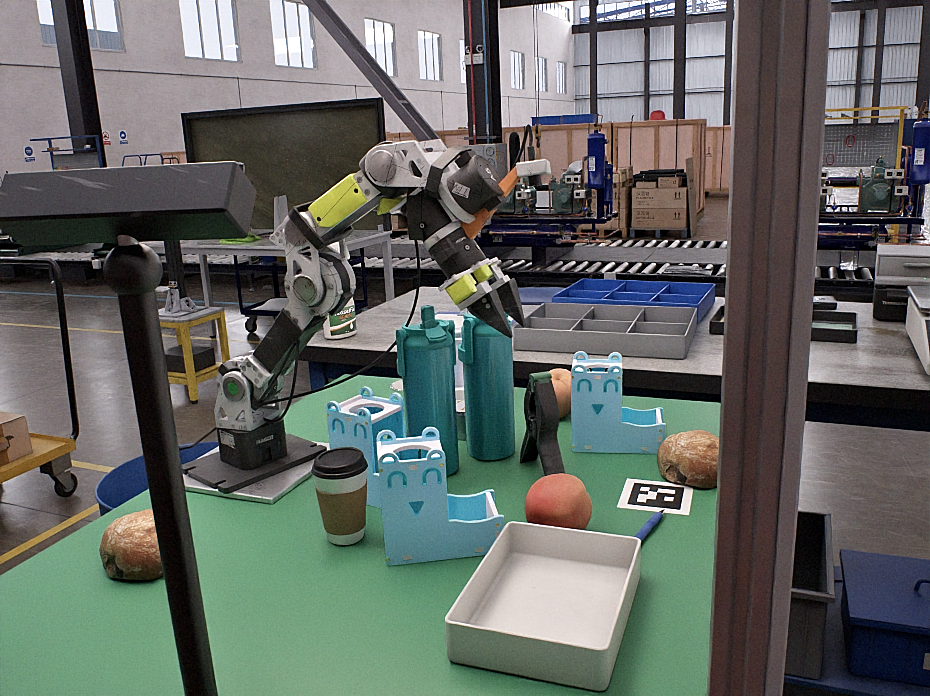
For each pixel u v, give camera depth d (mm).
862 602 1709
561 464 1059
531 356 1633
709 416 1298
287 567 897
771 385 249
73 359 5322
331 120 4886
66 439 3165
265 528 991
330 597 834
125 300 381
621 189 9745
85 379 4836
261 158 5187
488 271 940
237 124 5201
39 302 7462
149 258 379
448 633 711
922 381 1364
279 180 5169
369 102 4699
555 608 789
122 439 3798
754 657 274
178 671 724
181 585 422
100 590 864
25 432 3040
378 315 2077
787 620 267
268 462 1145
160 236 376
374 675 708
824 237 5868
